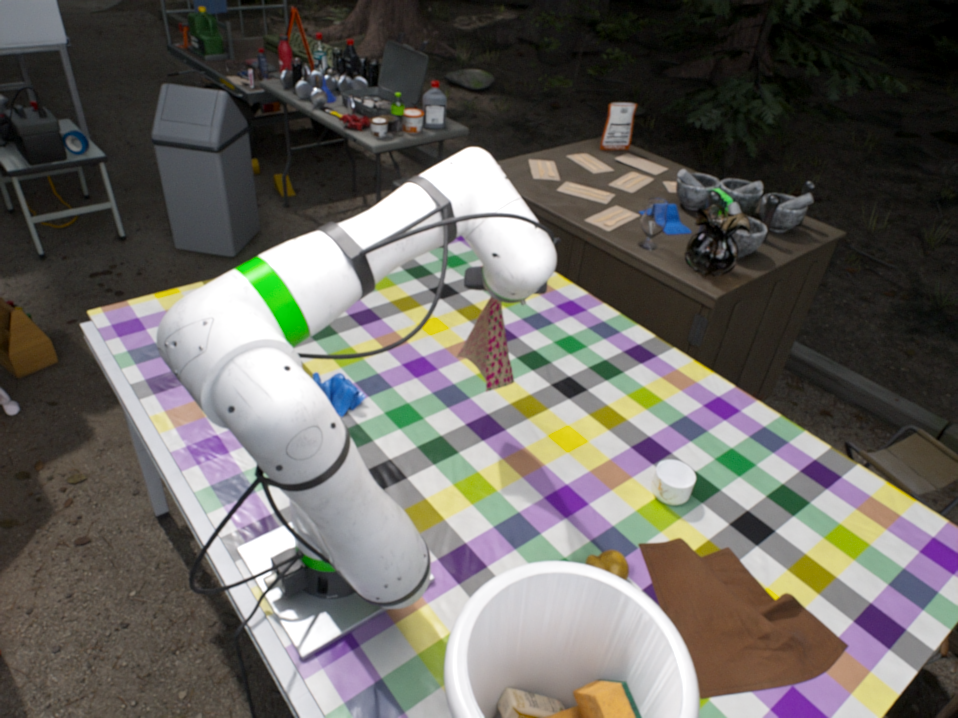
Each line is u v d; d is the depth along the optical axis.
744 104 4.733
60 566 2.180
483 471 1.527
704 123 4.702
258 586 1.241
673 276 2.073
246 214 3.864
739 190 2.429
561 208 2.396
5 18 3.950
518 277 0.990
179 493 1.411
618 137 2.891
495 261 0.998
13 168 3.389
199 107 3.436
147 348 1.781
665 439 1.663
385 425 1.621
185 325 0.803
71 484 2.447
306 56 4.680
